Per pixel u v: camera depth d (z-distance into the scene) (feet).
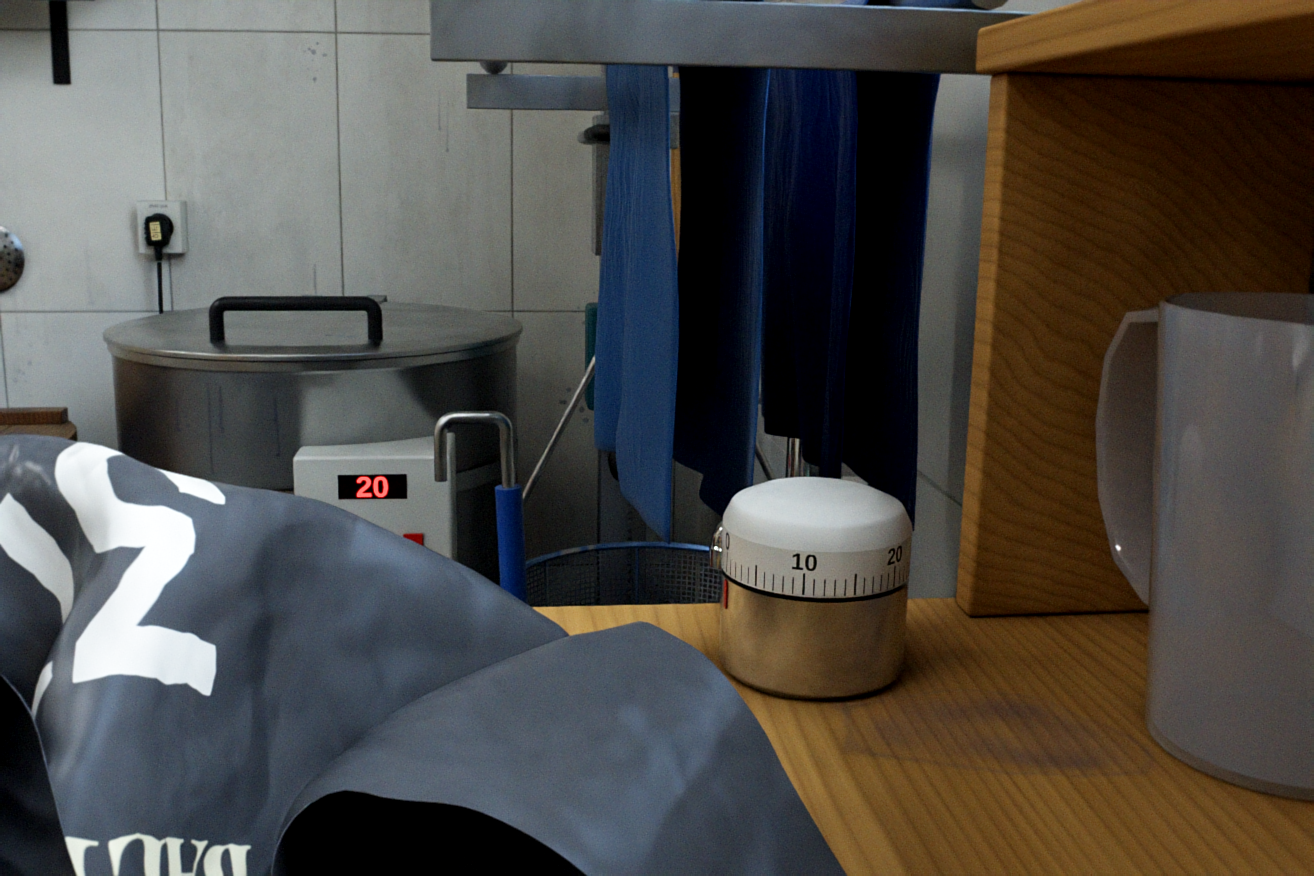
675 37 1.622
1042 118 1.458
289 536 1.039
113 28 5.845
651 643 0.941
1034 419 1.535
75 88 5.883
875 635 1.324
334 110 6.031
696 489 6.617
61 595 0.969
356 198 6.126
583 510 6.576
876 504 1.339
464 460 4.756
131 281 6.097
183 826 0.874
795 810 0.882
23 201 5.964
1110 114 1.466
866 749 1.222
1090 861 1.024
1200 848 1.044
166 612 0.886
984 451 1.537
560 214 6.247
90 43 5.848
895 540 1.317
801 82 2.292
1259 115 1.485
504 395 4.973
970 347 2.743
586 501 6.568
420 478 4.315
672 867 0.813
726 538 1.366
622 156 2.405
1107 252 1.501
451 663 1.123
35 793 0.688
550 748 0.855
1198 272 1.518
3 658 0.984
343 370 4.385
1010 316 1.505
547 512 6.559
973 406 1.559
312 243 6.150
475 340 4.707
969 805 1.115
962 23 1.656
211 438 4.426
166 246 5.952
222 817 0.926
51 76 5.860
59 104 5.890
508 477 2.938
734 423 2.128
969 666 1.430
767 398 2.649
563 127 6.160
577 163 6.203
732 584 1.358
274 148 6.038
